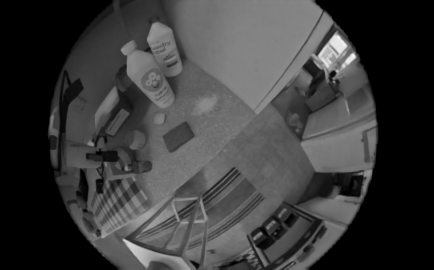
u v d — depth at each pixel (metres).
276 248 0.416
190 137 0.270
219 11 0.100
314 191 0.912
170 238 0.468
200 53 0.291
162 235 0.774
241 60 0.199
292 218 0.683
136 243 0.142
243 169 1.097
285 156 1.127
